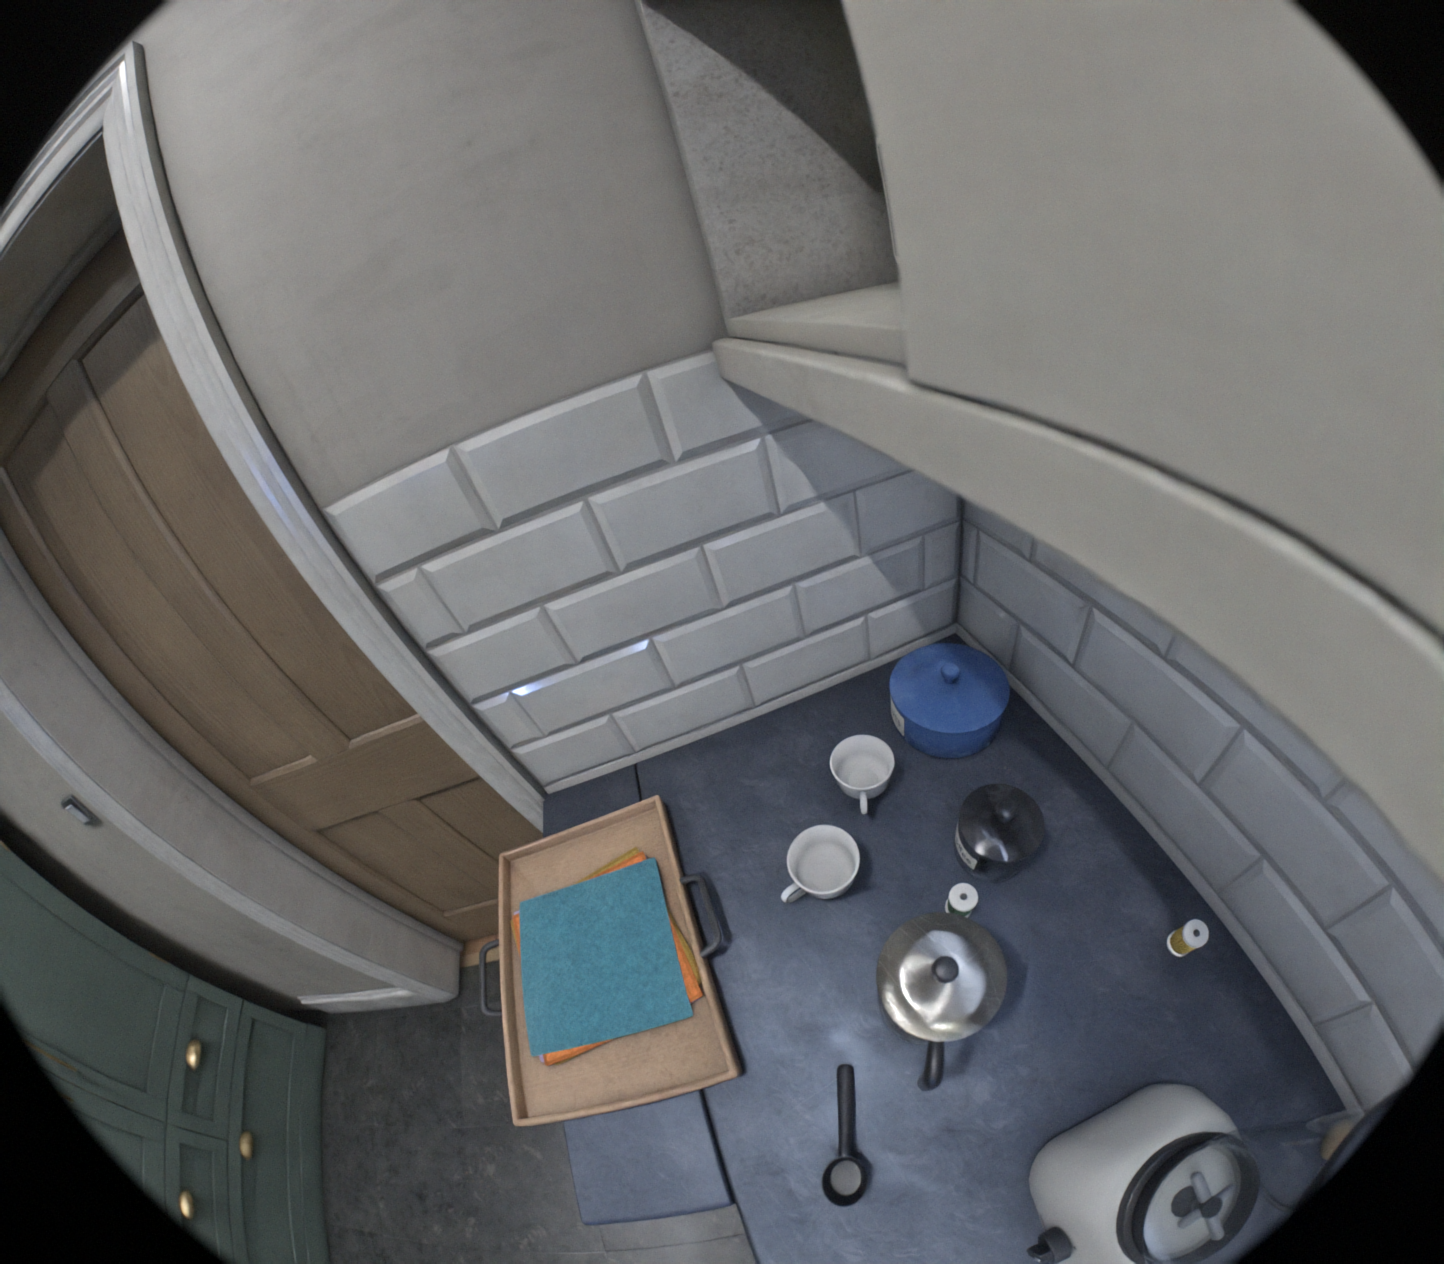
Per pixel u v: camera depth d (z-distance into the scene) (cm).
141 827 52.4
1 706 28.0
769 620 67.0
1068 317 9.4
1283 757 26.5
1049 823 51.0
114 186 14.0
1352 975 15.4
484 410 42.7
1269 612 6.9
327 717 77.0
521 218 34.1
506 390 42.4
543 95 28.1
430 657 55.2
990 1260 16.7
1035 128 7.1
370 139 25.3
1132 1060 27.6
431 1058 103.9
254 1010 86.8
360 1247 44.8
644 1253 57.5
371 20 17.9
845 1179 27.5
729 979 47.0
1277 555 6.4
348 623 48.8
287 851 88.1
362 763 84.2
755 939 50.1
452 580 50.5
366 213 29.1
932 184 11.1
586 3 23.4
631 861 60.3
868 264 42.8
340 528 43.3
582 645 60.4
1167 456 8.4
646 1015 43.8
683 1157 31.8
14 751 33.0
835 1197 25.7
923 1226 21.8
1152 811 44.4
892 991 29.7
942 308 13.6
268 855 82.6
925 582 72.4
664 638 63.8
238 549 56.1
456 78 24.7
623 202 35.8
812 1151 30.6
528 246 35.7
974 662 65.6
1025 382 11.8
